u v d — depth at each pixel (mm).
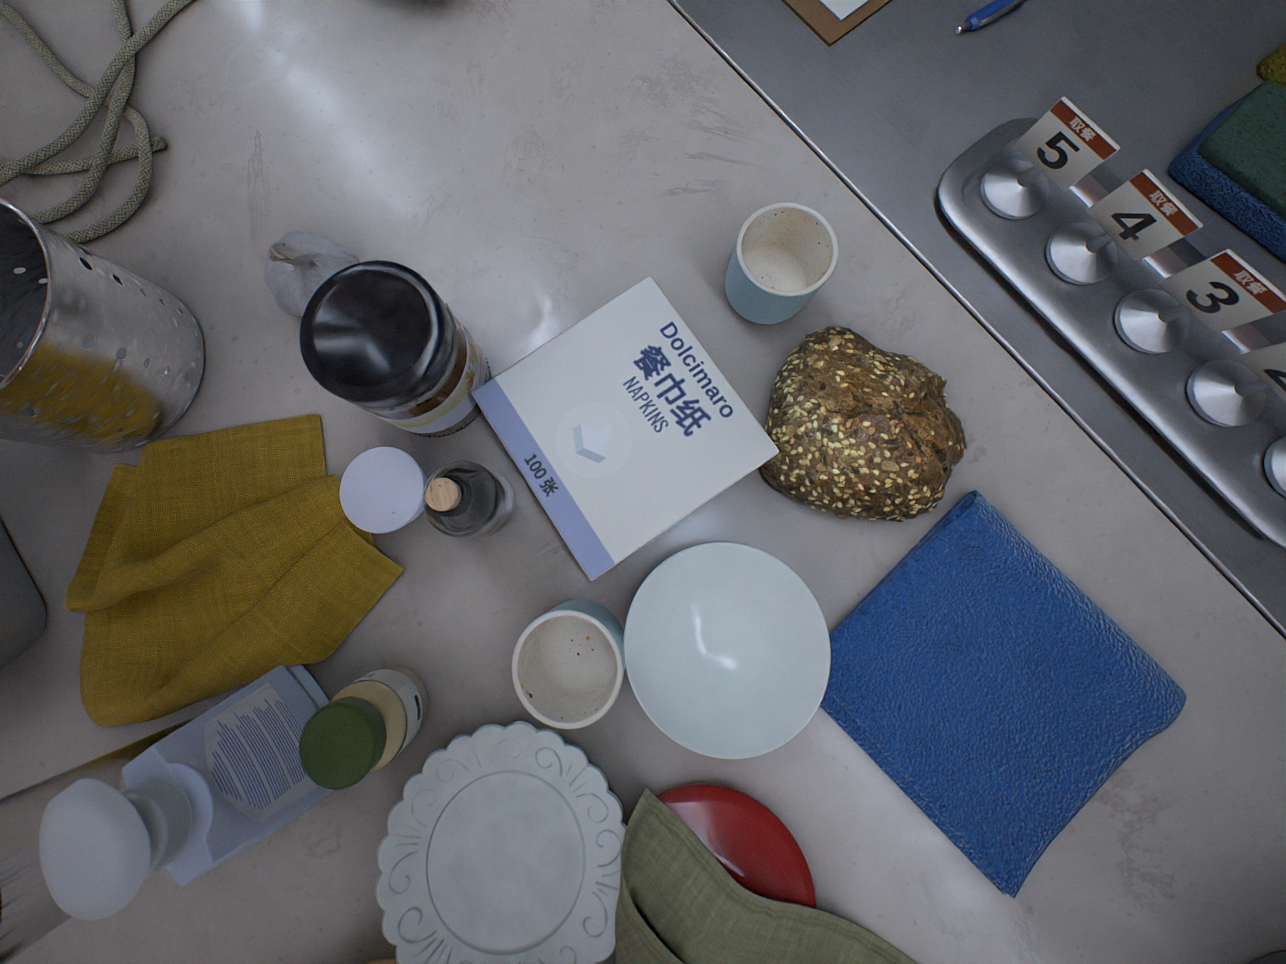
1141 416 400
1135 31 453
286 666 387
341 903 370
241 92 483
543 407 350
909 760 361
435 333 311
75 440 385
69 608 403
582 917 342
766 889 343
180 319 424
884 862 359
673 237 441
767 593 365
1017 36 457
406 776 381
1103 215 386
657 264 437
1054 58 452
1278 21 448
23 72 497
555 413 349
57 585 416
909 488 368
